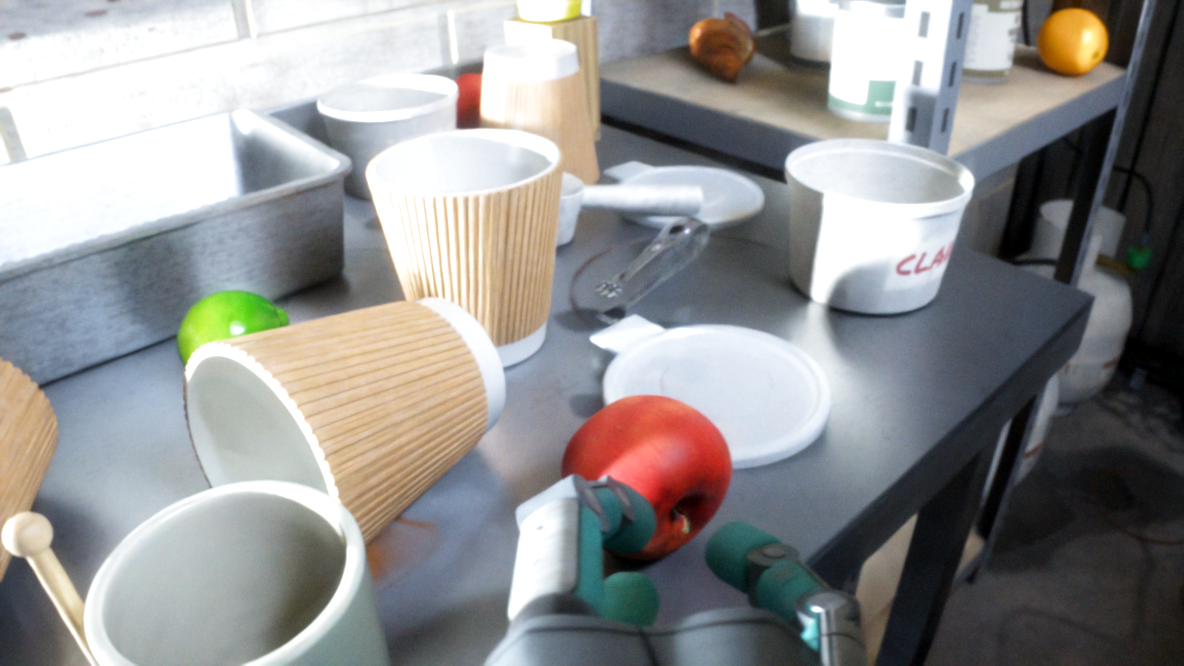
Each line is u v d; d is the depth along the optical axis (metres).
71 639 0.300
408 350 0.334
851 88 0.758
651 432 0.313
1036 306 0.511
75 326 0.442
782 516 0.359
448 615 0.315
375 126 0.632
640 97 0.874
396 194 0.393
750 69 0.934
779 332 0.490
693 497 0.323
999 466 1.343
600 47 0.963
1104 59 1.848
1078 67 0.899
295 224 0.511
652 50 1.021
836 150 0.554
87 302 0.440
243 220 0.485
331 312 0.519
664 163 0.736
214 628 0.250
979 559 1.387
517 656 0.144
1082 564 1.454
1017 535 1.527
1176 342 1.949
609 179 0.705
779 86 0.871
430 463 0.334
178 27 0.646
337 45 0.747
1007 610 1.374
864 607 1.202
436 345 0.348
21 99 0.589
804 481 0.378
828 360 0.463
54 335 0.435
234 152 0.651
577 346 0.480
